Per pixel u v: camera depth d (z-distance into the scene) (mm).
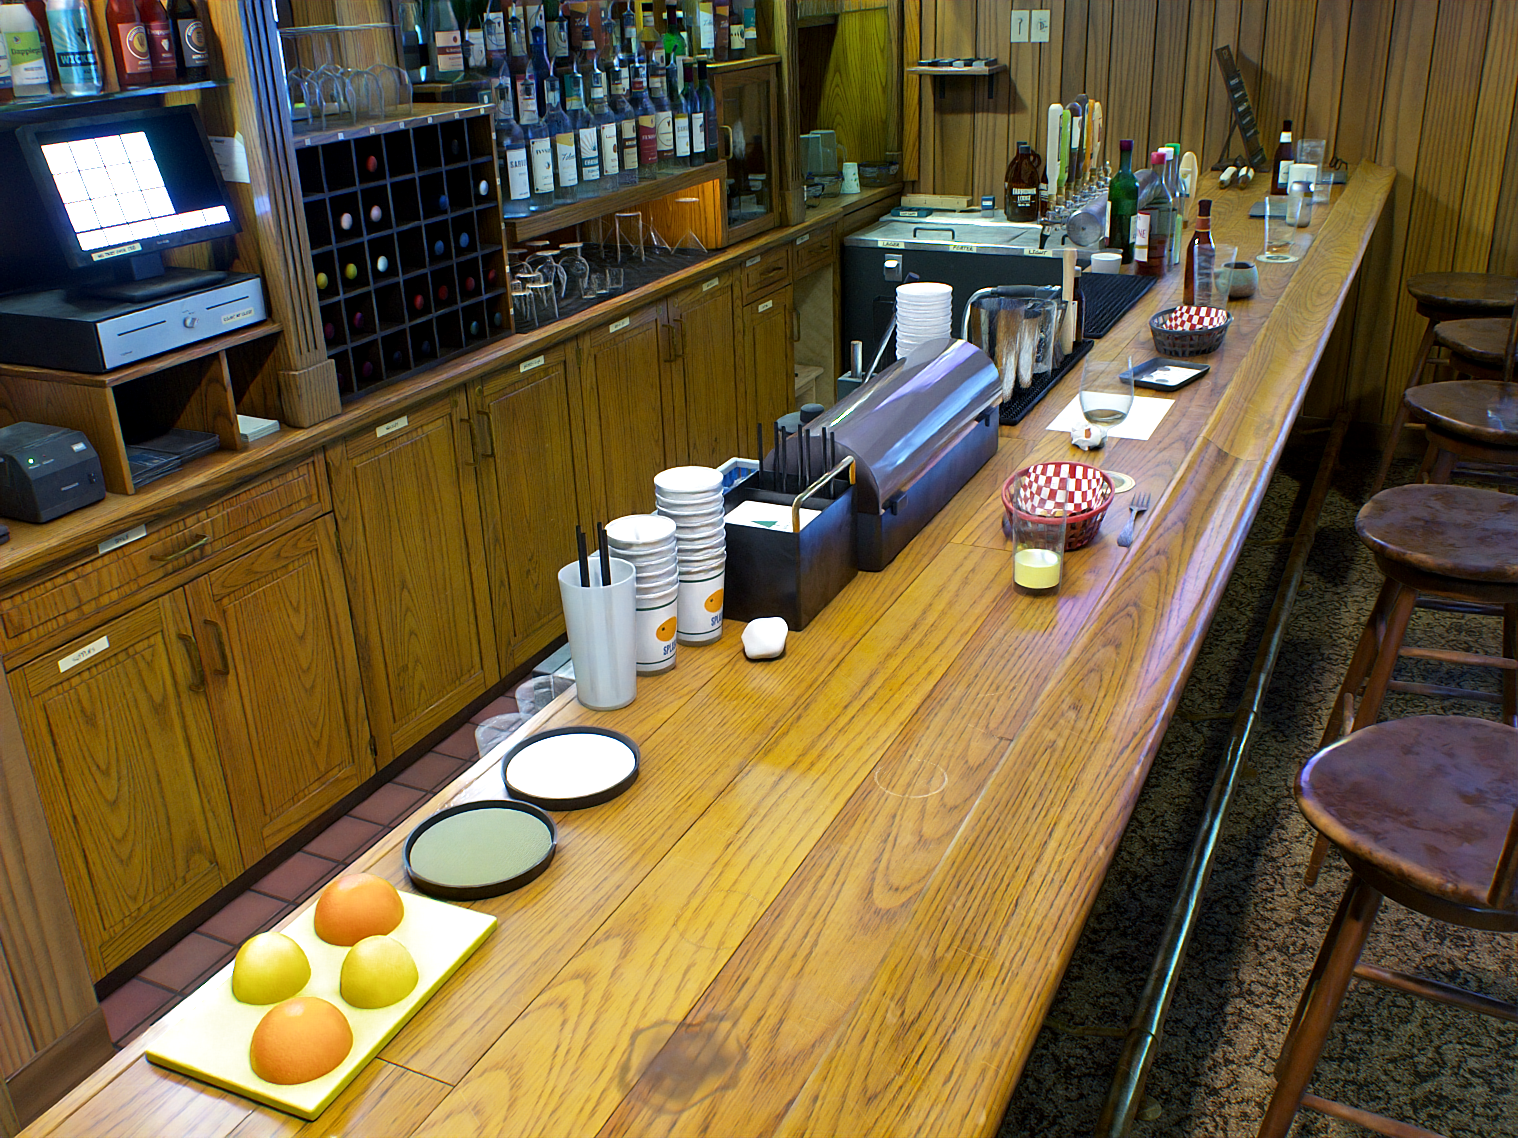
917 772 1375
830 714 1486
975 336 2374
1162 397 2486
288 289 2788
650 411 4185
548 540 3788
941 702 1501
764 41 4693
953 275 5120
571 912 1190
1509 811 1835
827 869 1233
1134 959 2727
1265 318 2985
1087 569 1809
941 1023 1050
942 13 5452
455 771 3466
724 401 4617
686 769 1395
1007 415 2397
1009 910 1175
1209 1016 2573
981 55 5446
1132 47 5193
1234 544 1887
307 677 3013
